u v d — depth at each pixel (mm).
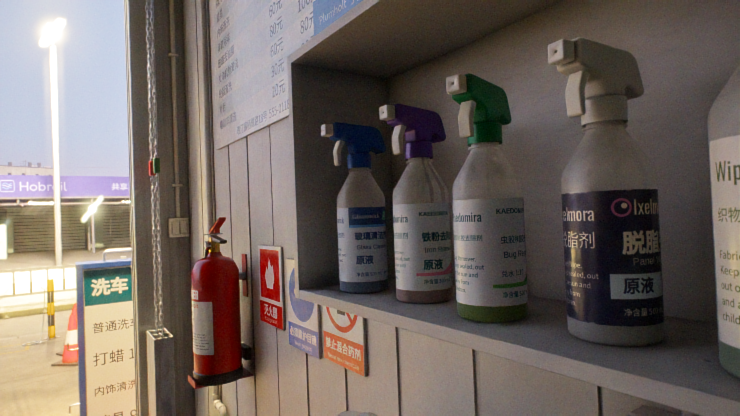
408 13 542
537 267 561
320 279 713
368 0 524
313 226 709
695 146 420
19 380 4337
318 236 714
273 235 1326
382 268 645
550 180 544
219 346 1402
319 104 723
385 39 620
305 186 704
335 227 731
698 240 420
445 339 432
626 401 508
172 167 2119
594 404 539
